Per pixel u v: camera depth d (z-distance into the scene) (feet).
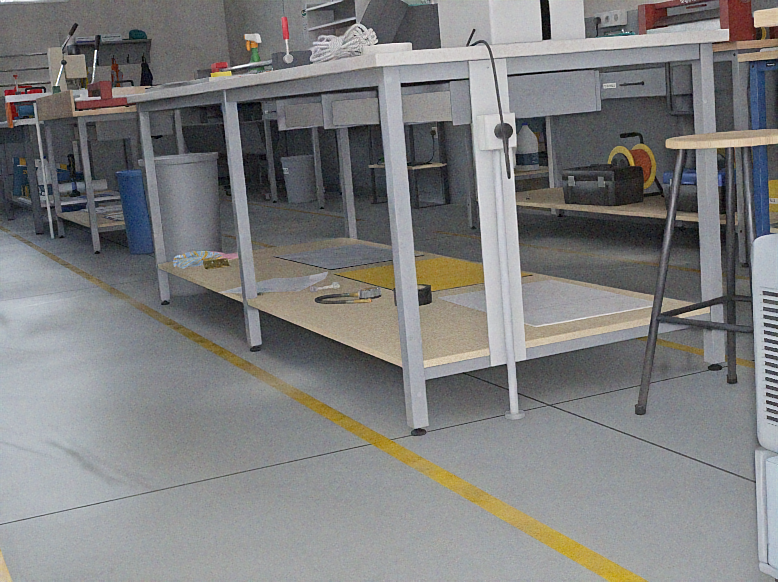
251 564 6.813
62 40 39.125
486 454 8.486
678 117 19.285
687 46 9.753
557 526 6.989
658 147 20.273
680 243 18.090
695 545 6.529
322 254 15.806
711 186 10.005
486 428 9.136
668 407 9.274
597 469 7.948
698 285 14.424
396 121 8.695
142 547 7.232
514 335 9.338
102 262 22.121
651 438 8.522
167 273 16.455
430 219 24.655
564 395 9.900
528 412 9.481
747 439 8.305
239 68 15.118
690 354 10.946
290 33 35.818
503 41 9.405
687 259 16.492
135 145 28.095
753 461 7.832
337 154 33.090
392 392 10.503
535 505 7.371
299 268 14.718
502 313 9.268
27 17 38.712
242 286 12.714
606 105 21.480
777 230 14.577
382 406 10.056
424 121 11.559
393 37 10.423
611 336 9.762
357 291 12.563
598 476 7.806
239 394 10.919
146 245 22.806
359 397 10.427
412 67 8.717
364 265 14.483
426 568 6.538
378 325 10.584
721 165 17.622
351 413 9.917
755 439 8.289
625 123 21.034
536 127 47.422
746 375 10.028
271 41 37.485
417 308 8.947
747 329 8.307
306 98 15.324
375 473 8.275
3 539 7.583
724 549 6.439
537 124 47.426
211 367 12.180
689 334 11.782
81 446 9.619
